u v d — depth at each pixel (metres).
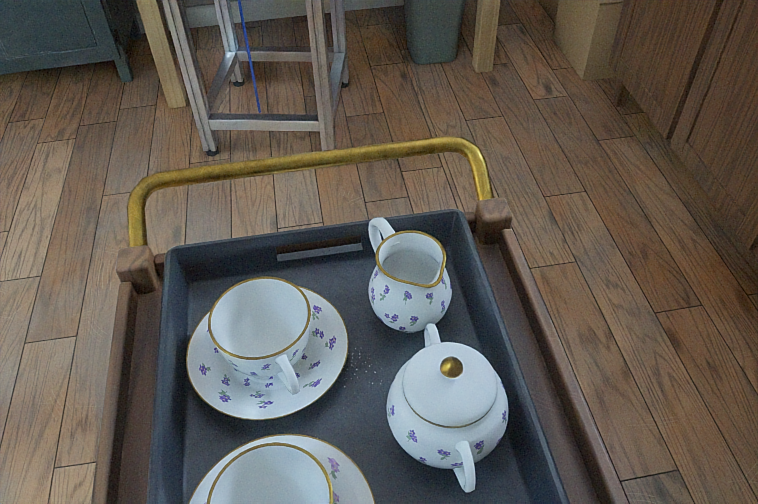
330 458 0.518
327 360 0.583
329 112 1.847
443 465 0.493
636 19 1.830
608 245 1.704
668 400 1.389
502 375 0.562
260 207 1.838
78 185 1.926
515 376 0.537
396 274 0.648
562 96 2.171
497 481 0.522
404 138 2.035
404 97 2.188
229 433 0.558
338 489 0.504
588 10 2.104
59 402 1.424
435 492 0.518
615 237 1.722
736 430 1.336
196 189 1.898
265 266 0.675
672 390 1.405
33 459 1.333
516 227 1.757
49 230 1.798
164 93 2.137
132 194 0.694
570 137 2.018
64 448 1.349
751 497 1.238
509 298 0.660
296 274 0.679
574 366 1.455
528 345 0.621
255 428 0.560
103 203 1.868
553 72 2.273
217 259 0.659
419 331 0.626
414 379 0.490
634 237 1.721
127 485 0.535
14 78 2.350
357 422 0.562
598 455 0.518
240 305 0.598
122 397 0.578
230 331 0.594
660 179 1.876
